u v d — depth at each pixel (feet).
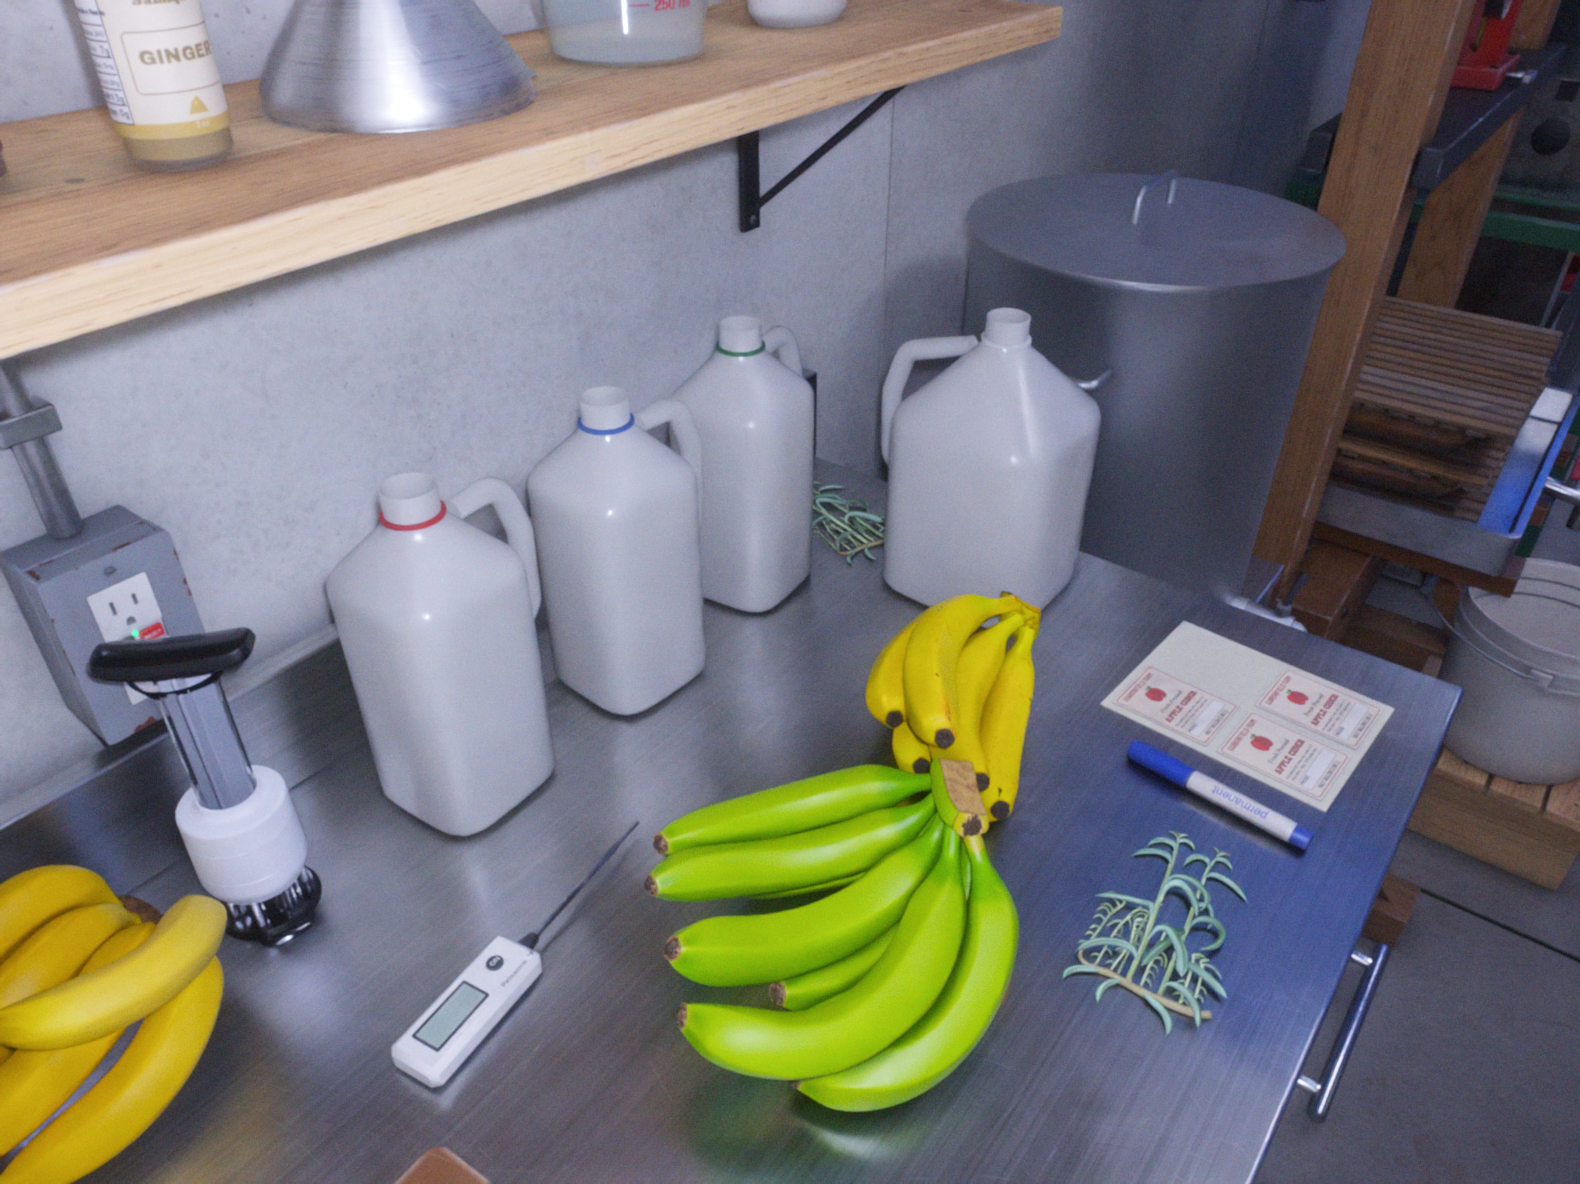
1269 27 6.806
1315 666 3.146
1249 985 2.300
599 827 2.646
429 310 2.719
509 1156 2.006
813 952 2.135
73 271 1.321
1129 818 2.675
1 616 2.181
